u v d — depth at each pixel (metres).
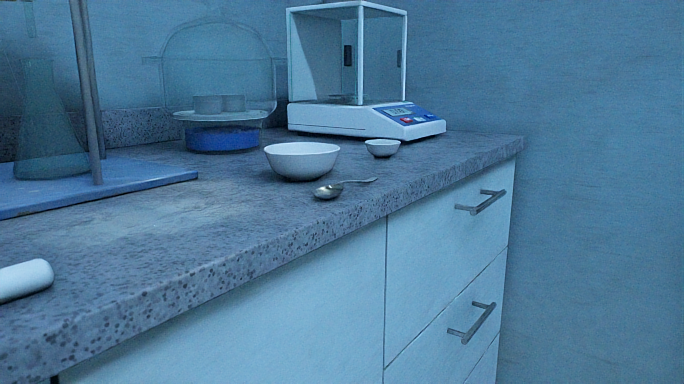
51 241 0.383
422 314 0.742
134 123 0.891
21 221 0.436
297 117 1.031
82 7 0.635
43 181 0.545
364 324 0.588
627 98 0.962
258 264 0.382
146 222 0.431
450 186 0.764
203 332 0.370
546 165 1.078
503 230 1.077
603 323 1.077
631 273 1.023
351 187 0.569
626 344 1.058
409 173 0.650
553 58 1.025
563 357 1.145
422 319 0.745
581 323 1.105
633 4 0.924
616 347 1.071
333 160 0.596
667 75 0.916
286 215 0.455
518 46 1.061
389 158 0.767
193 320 0.359
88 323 0.270
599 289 1.067
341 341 0.547
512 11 1.053
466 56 1.132
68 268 0.330
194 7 0.989
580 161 1.036
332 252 0.505
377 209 0.533
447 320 0.844
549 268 1.121
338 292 0.526
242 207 0.482
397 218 0.622
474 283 0.949
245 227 0.419
